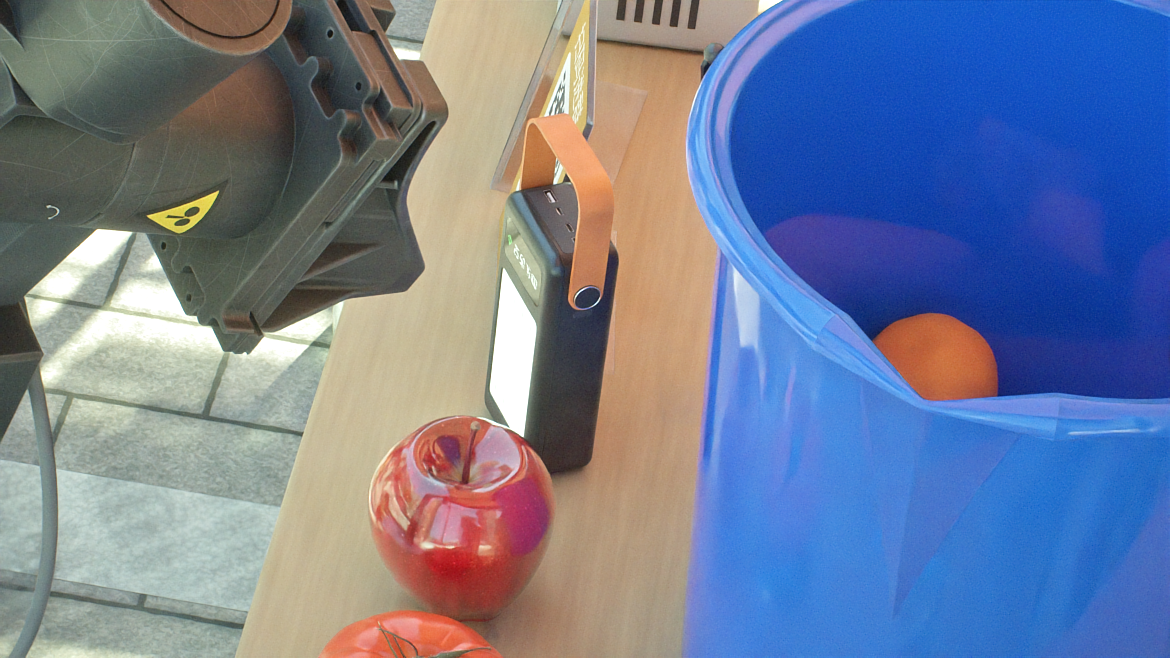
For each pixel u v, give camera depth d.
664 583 1.430
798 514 1.239
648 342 1.547
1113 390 1.425
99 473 2.740
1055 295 1.414
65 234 0.956
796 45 1.295
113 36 0.850
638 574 1.433
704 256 1.599
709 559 1.319
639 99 1.687
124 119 0.874
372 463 1.468
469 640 1.318
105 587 2.644
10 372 0.960
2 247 0.949
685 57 1.718
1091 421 1.133
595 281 1.399
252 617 1.392
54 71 0.864
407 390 1.506
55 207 0.914
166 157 0.926
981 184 1.387
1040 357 1.434
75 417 2.787
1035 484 1.174
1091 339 1.418
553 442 1.456
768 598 1.279
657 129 1.670
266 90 0.953
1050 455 1.164
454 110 1.665
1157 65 1.337
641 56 1.715
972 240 1.404
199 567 2.670
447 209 1.606
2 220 0.917
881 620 1.241
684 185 1.638
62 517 2.697
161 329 2.881
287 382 2.846
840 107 1.338
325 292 1.039
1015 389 1.447
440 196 1.613
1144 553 1.204
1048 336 1.427
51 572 1.025
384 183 0.986
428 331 1.538
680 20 1.704
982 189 1.389
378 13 0.976
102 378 2.826
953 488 1.178
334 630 1.390
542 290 1.402
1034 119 1.367
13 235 0.948
